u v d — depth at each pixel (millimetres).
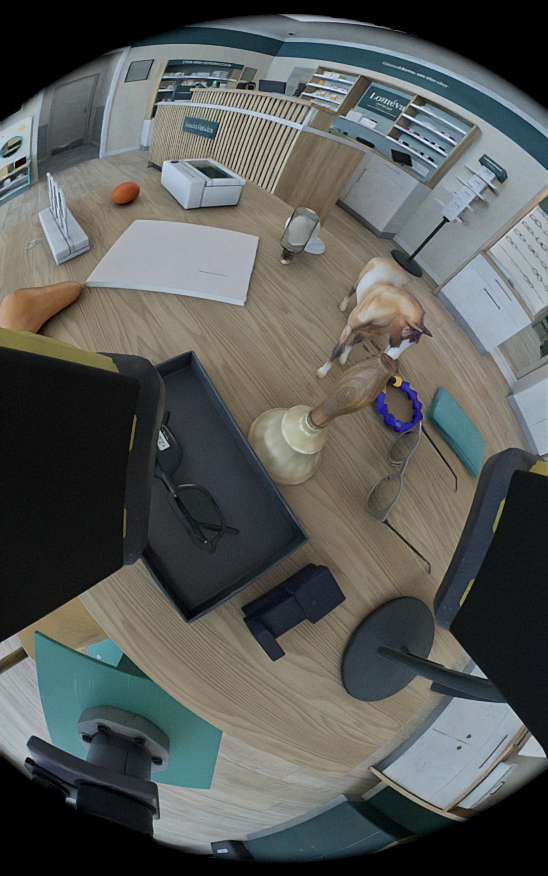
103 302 251
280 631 188
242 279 317
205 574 208
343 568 254
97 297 250
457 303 2034
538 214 898
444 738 579
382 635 227
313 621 192
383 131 1348
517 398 1993
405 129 1086
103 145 1308
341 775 144
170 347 265
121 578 184
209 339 283
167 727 220
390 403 347
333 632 228
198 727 237
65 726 132
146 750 155
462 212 1403
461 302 1993
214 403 253
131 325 256
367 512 283
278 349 310
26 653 239
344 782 548
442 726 683
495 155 768
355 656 213
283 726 171
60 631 298
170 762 177
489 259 1517
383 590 260
